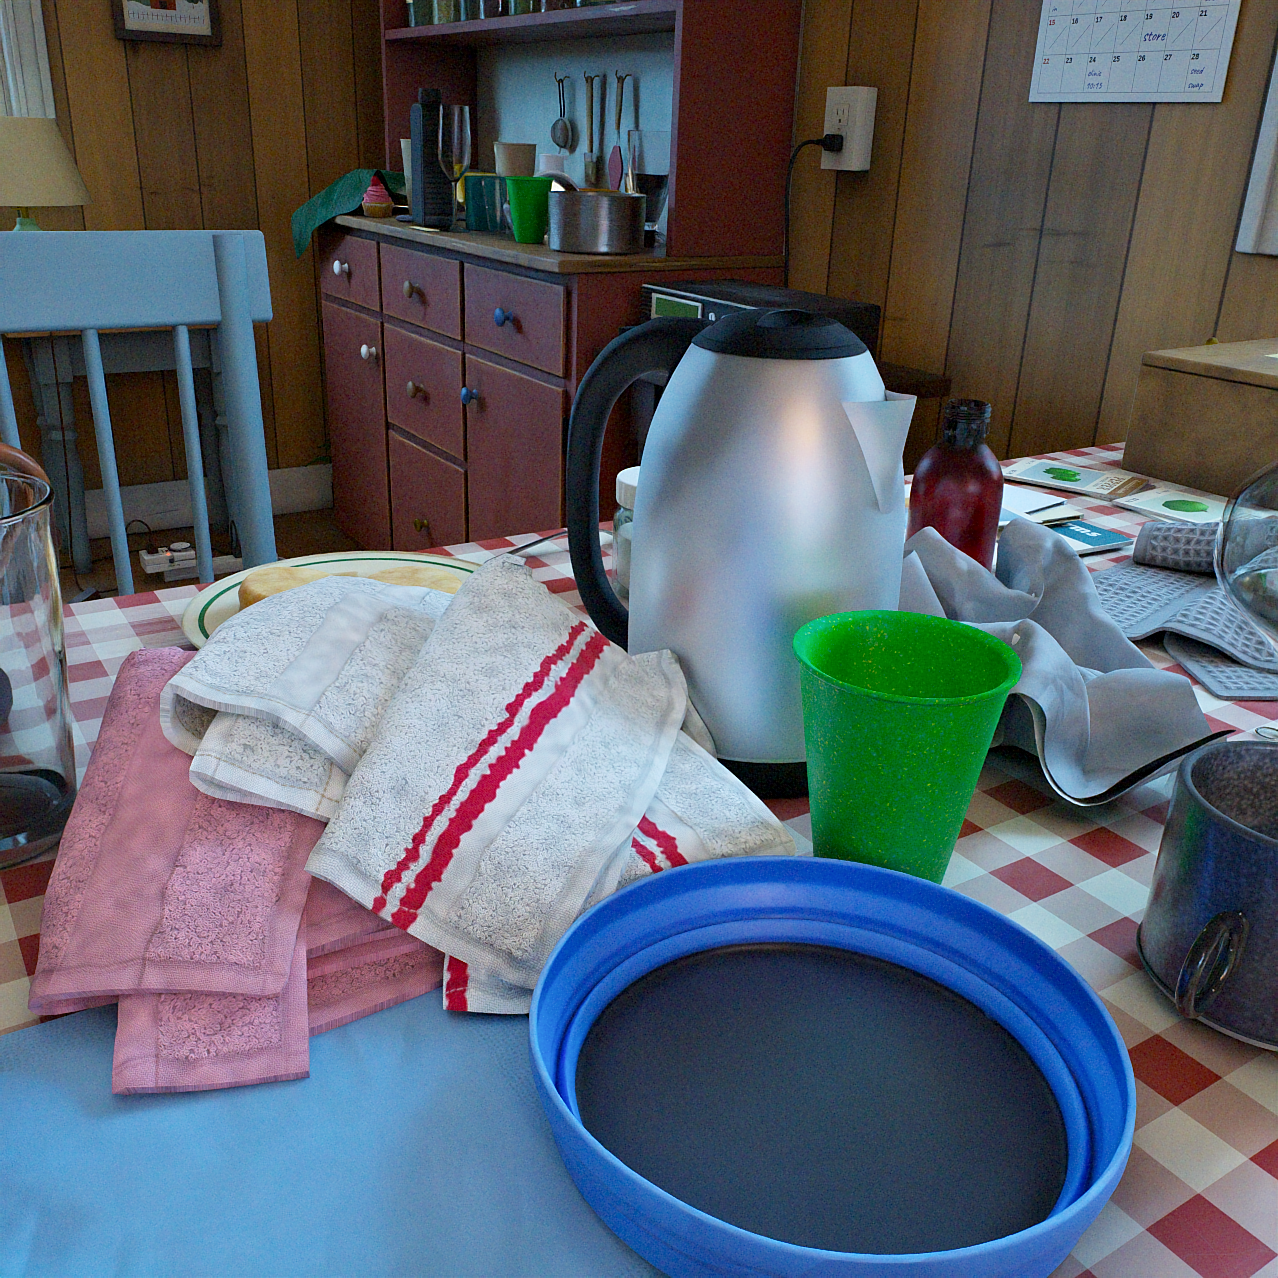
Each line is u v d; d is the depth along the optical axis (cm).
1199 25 139.8
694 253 197.2
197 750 43.4
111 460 113.4
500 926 41.3
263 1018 39.2
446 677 46.4
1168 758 56.6
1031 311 167.1
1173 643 74.7
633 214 194.8
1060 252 161.5
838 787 45.3
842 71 188.8
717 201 196.2
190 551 290.9
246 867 42.3
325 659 47.7
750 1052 39.5
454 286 222.2
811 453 50.9
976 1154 36.0
